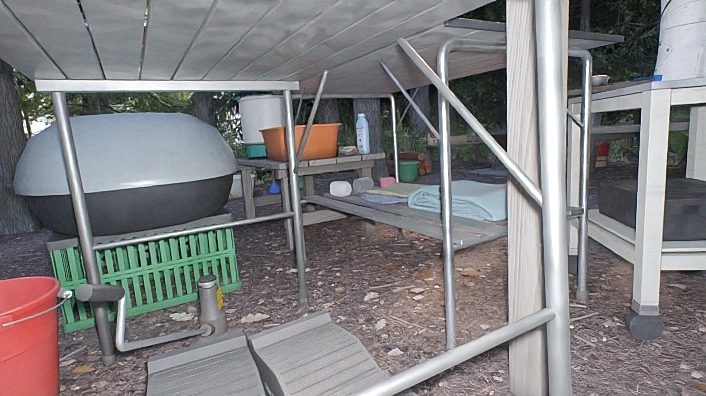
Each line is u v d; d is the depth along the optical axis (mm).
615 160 4411
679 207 902
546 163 430
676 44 955
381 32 644
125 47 620
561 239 436
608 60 6164
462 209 1033
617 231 1025
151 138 1123
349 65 1037
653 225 851
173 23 517
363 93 1693
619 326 966
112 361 970
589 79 1022
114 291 595
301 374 719
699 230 903
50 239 1149
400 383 342
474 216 1004
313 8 496
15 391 743
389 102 11919
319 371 731
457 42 782
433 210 1130
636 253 893
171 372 745
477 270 1408
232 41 629
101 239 1174
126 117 1179
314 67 917
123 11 459
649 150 828
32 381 769
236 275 1416
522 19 633
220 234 1351
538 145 640
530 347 712
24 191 1062
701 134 1183
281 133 1735
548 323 459
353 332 1032
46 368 800
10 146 2732
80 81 858
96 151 1046
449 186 812
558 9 407
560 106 419
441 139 800
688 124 2133
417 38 787
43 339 786
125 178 1047
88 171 1018
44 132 1135
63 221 1078
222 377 709
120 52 649
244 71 903
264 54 751
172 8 461
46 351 797
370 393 329
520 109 660
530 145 653
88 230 909
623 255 955
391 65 1086
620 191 1094
